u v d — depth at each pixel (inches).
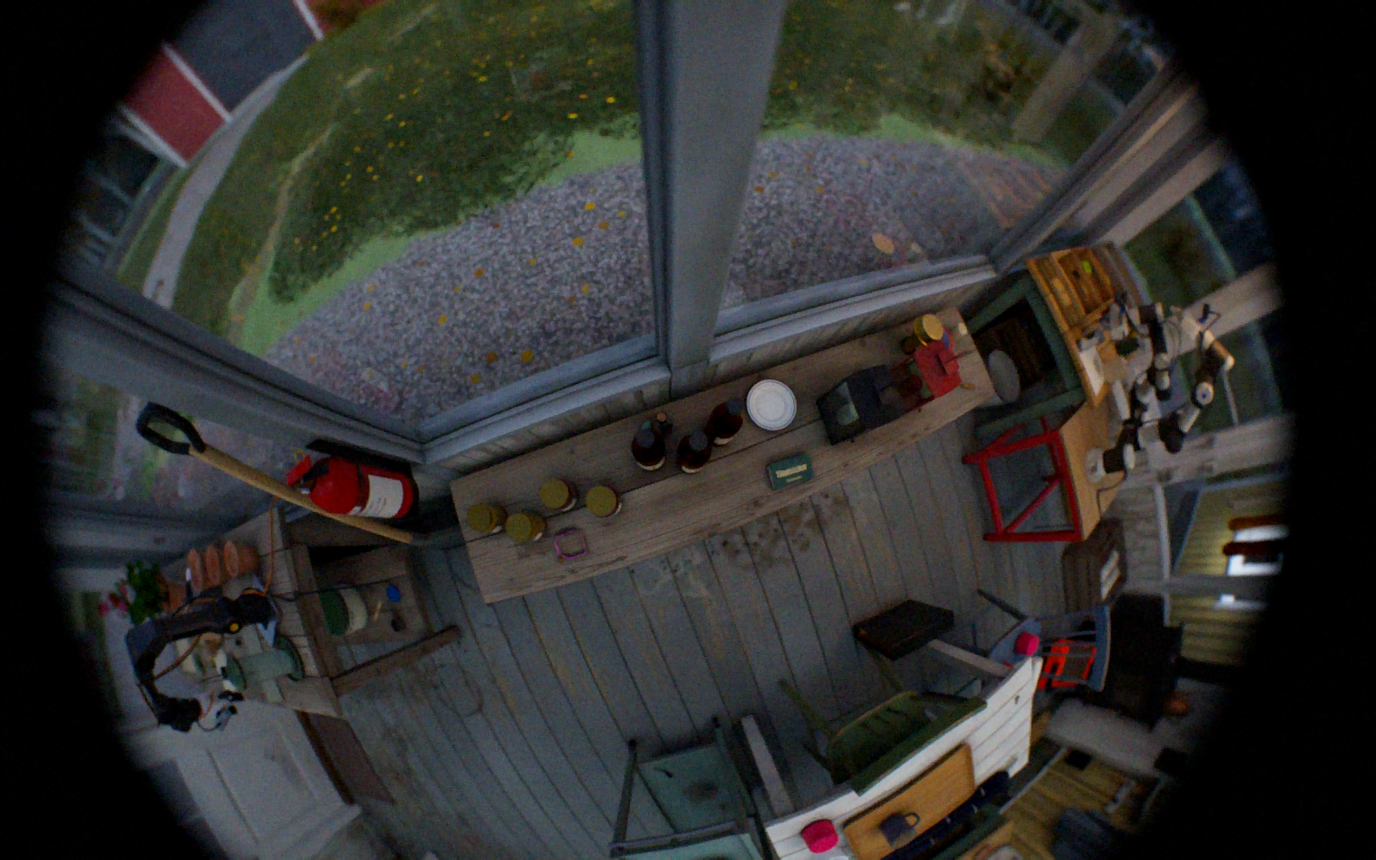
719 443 36.73
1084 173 16.20
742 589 51.95
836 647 48.97
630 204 68.07
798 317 35.41
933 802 18.39
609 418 42.21
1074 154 93.83
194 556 17.49
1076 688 30.37
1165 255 83.02
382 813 35.79
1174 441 14.17
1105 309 30.67
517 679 48.43
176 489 54.21
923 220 68.39
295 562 24.43
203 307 68.98
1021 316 54.13
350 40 91.15
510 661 49.21
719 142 11.68
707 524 37.27
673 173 12.90
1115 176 101.84
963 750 20.11
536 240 66.48
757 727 41.97
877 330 45.97
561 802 41.63
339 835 23.78
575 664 49.33
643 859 20.09
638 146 72.94
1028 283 34.23
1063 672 32.56
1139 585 30.62
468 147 73.20
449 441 33.54
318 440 19.26
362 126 78.09
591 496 33.93
